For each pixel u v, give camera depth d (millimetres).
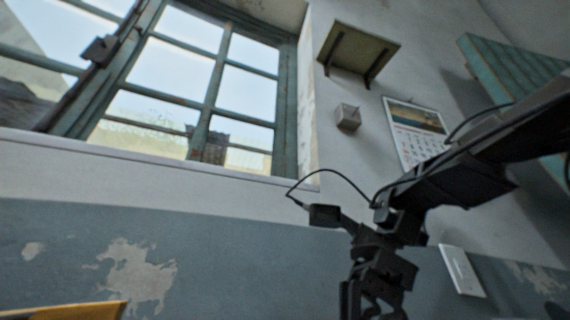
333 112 795
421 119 947
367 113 861
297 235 513
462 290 584
